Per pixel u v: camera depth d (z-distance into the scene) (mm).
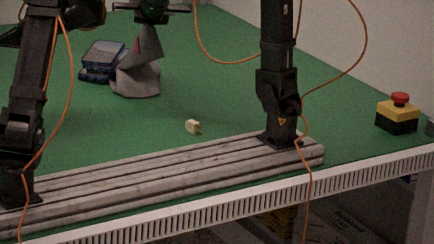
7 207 1870
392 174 2316
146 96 2489
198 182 2075
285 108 2212
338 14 2731
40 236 1886
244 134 2248
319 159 2232
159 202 2029
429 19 2477
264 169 2161
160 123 2363
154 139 2286
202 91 2551
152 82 2540
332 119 2465
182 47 2814
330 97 2586
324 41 2792
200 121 2391
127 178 2021
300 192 2178
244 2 3047
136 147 2242
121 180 2012
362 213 3269
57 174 2011
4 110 1870
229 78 2642
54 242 1873
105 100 2453
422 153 2346
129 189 1981
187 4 3137
